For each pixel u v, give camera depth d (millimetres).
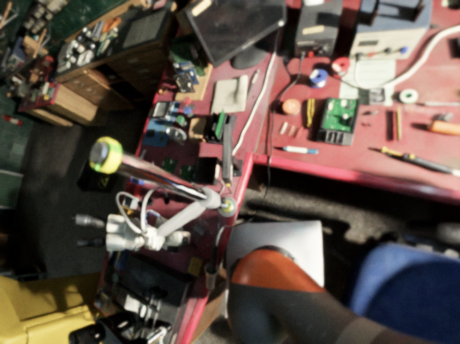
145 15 1121
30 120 4102
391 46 436
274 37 697
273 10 568
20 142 4074
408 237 532
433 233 440
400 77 455
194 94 877
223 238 734
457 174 369
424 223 466
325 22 515
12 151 3993
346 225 1062
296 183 1262
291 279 335
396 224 914
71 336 522
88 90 1926
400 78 454
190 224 820
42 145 3863
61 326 960
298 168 616
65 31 1657
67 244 2764
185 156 877
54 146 3482
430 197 413
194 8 533
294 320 285
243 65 754
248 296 383
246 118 736
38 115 2880
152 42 1037
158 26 1013
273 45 697
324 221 1137
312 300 288
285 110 631
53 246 3011
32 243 3532
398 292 611
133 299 821
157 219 915
